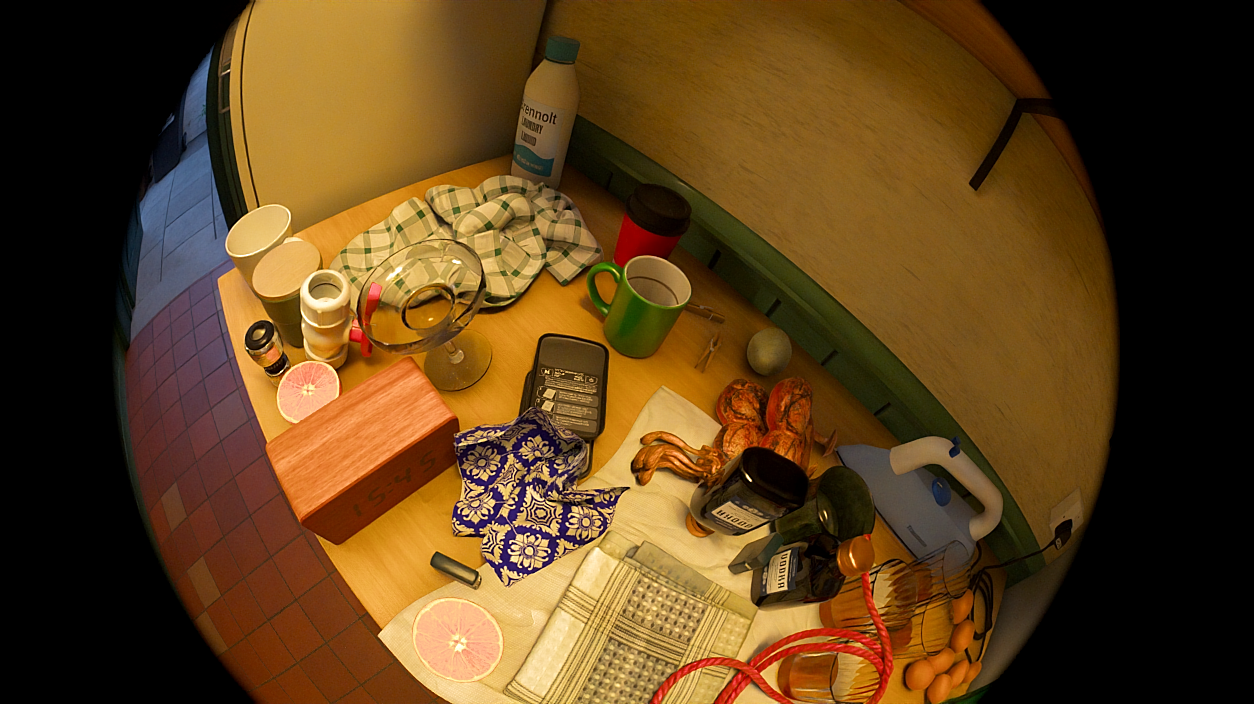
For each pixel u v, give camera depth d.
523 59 0.593
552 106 0.522
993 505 0.337
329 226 0.484
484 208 0.486
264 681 0.526
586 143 0.644
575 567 0.335
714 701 0.280
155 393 0.858
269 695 0.492
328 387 0.331
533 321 0.485
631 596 0.313
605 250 0.599
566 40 0.470
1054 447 0.329
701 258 0.650
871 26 0.300
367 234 0.479
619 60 0.545
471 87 0.566
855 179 0.426
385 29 0.373
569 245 0.550
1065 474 0.311
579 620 0.286
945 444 0.370
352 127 0.456
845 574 0.260
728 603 0.331
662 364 0.501
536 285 0.521
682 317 0.559
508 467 0.357
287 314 0.323
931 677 0.269
